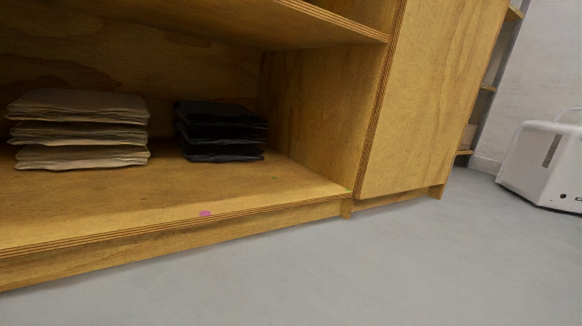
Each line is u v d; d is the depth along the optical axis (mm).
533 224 906
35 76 744
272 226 627
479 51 807
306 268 512
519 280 573
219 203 535
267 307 409
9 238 351
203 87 1011
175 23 730
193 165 738
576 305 518
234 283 448
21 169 545
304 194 645
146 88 906
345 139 723
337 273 511
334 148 761
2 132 744
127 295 394
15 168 543
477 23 747
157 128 968
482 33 781
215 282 444
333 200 676
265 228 616
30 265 379
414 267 565
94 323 345
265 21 559
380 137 668
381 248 620
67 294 382
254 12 501
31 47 721
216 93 1046
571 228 919
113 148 675
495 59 1583
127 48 840
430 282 524
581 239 838
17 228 373
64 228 387
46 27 725
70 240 371
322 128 800
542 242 776
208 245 539
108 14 741
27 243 346
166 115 970
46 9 713
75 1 633
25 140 551
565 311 497
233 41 908
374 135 653
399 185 804
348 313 420
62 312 354
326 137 787
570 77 1328
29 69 733
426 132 789
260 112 1133
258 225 600
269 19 537
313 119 834
